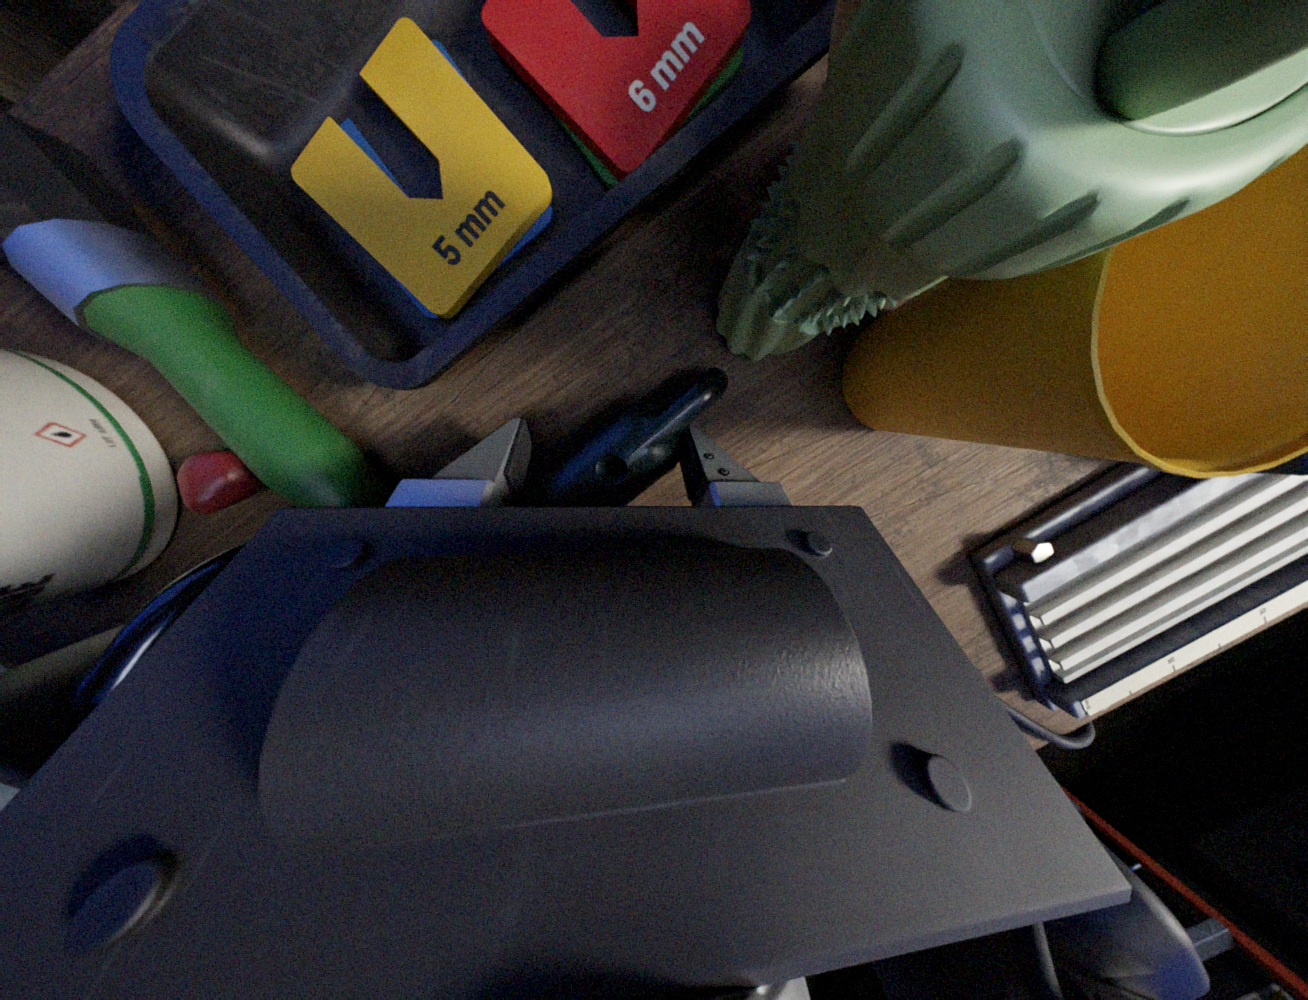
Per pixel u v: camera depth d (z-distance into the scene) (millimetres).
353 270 117
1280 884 792
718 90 112
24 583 105
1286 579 151
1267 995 711
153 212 116
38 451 103
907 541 157
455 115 106
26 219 89
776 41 108
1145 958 77
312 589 51
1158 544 150
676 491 146
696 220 124
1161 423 81
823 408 142
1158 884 874
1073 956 79
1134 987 78
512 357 131
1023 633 161
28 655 148
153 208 116
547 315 129
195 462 114
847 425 144
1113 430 61
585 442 108
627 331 131
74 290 91
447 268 114
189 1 83
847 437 145
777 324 92
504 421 136
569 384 135
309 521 59
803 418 142
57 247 90
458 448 138
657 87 105
